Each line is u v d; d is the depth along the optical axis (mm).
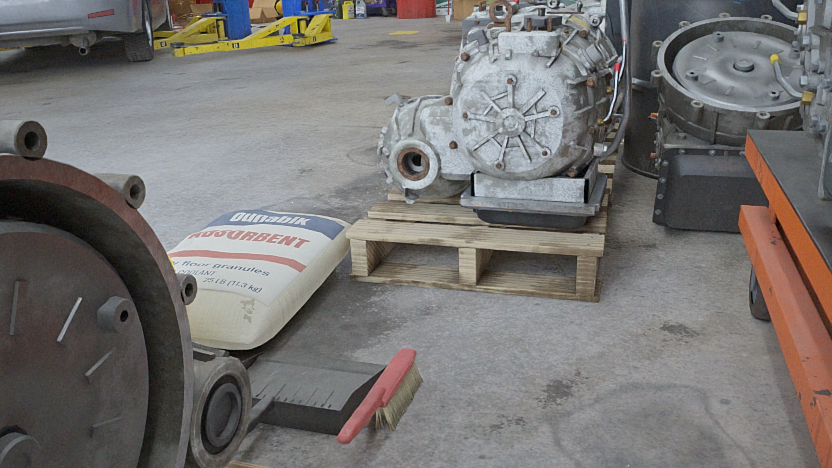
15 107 4258
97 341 555
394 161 1628
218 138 3142
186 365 650
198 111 3804
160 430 652
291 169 2589
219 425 718
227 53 6639
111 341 571
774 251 1190
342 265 1727
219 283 1356
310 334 1405
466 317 1445
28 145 470
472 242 1511
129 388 597
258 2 10942
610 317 1418
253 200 2254
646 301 1477
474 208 1557
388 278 1608
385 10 10652
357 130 3170
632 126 2356
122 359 586
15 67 6486
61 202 536
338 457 1044
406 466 1019
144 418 623
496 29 1578
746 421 1078
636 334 1349
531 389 1191
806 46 911
